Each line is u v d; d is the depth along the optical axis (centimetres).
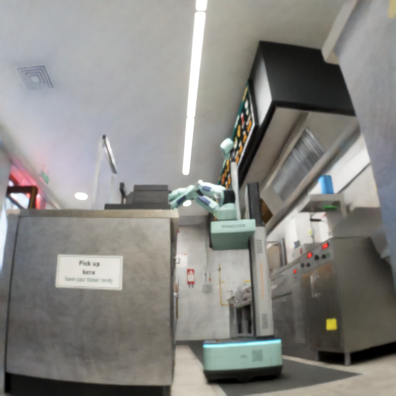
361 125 50.4
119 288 137.1
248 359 181.0
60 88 320.2
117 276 139.0
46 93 324.5
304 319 252.9
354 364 186.9
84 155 457.1
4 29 234.4
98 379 121.6
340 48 55.4
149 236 147.6
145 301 136.5
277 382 168.4
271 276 350.2
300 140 351.1
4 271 132.7
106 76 311.6
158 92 341.4
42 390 117.7
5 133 380.0
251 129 296.0
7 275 132.2
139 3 233.9
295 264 280.2
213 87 337.3
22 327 125.4
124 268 141.0
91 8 232.6
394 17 37.4
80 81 314.2
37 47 262.2
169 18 250.7
